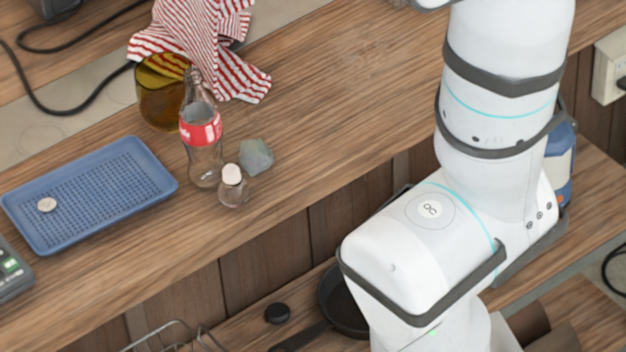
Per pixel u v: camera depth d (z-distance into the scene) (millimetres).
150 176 2015
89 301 1878
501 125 1389
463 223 1497
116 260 1922
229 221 1958
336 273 2527
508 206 1497
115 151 2046
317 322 2488
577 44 2195
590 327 2874
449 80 1393
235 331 2485
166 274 1926
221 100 2101
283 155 2034
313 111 2089
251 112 2095
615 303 2910
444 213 1498
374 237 1482
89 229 1955
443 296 1482
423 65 2142
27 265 1888
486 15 1312
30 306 1878
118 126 2090
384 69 2140
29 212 1982
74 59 2193
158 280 1923
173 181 1990
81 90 2144
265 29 2213
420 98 2096
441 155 1466
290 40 2193
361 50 2170
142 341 2438
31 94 2134
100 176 2020
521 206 1504
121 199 1989
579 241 2578
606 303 2911
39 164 2047
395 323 1514
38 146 2071
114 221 1949
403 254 1469
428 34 2186
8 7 2282
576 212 2623
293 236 2536
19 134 2089
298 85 2127
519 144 1412
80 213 1976
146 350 2457
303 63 2158
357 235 1498
